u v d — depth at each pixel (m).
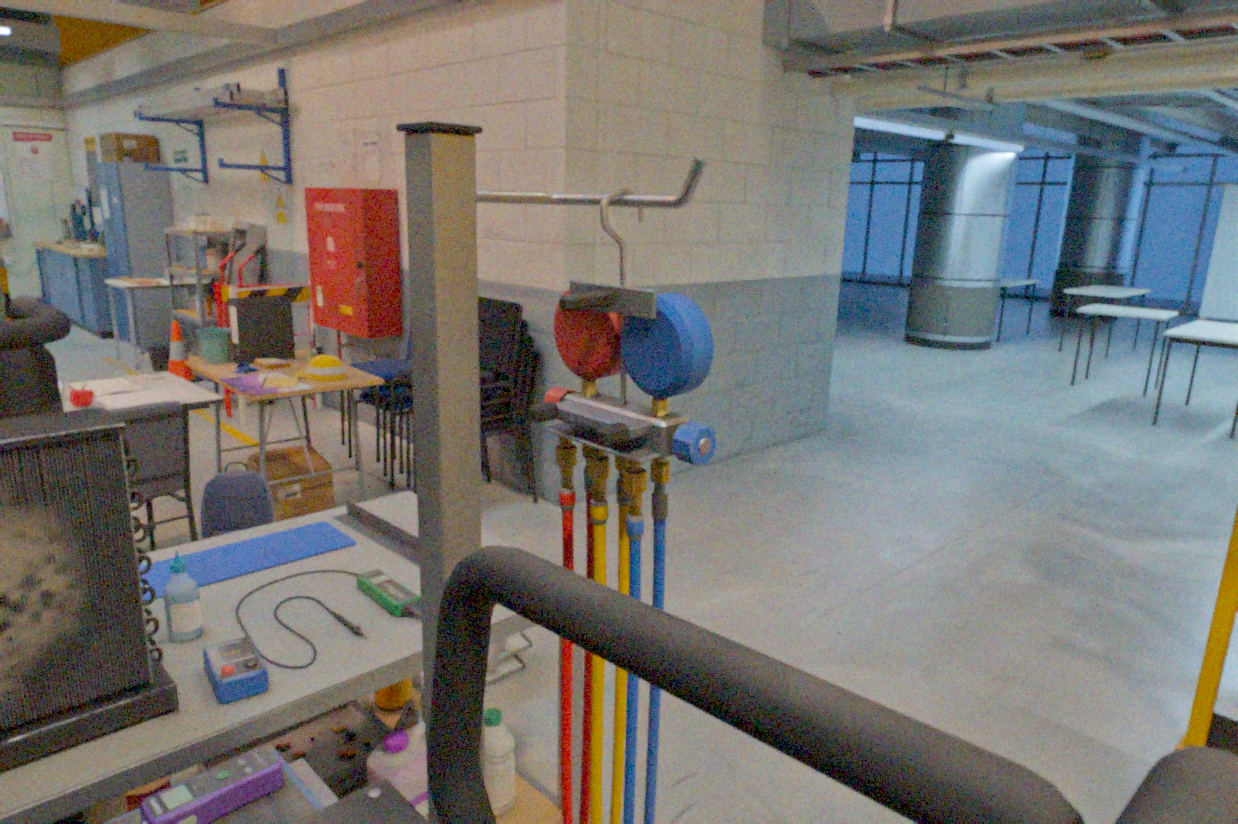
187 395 3.420
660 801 2.224
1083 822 0.298
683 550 3.848
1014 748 2.489
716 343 4.959
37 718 1.160
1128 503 4.664
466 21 4.291
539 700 2.658
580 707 1.795
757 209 4.976
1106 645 3.106
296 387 3.630
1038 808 0.294
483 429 4.088
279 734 1.921
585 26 3.838
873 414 6.535
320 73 5.533
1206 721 2.459
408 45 4.716
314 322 5.627
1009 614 3.324
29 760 1.149
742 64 4.631
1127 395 7.521
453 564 0.683
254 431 5.561
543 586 0.486
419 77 4.685
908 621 3.243
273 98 5.862
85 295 8.875
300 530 1.951
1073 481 5.024
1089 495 4.779
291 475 3.928
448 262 0.624
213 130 7.084
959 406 6.894
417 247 0.629
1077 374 8.456
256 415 5.961
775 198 5.076
